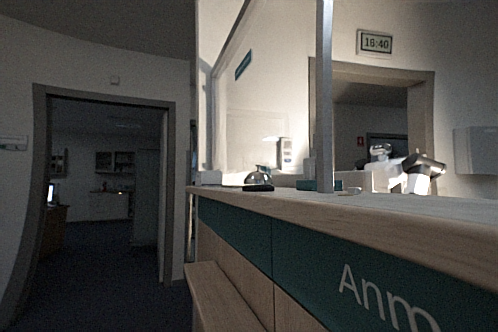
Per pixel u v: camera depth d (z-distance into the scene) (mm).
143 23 2385
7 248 2448
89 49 2731
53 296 2831
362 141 4764
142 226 3991
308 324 448
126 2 2154
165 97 2933
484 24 2435
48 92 2587
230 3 1745
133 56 2857
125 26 2445
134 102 2813
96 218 7066
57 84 2623
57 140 7425
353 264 346
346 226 249
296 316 483
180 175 2925
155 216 4060
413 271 274
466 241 165
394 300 294
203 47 1663
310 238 437
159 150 4213
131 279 3054
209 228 1240
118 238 5263
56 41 2657
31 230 2478
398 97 4457
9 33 2574
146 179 4051
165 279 2792
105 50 2775
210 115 1646
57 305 2630
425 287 266
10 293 2439
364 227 229
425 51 2281
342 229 255
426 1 2277
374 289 316
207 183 1221
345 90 4045
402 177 1589
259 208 452
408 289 280
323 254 404
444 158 2280
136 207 3982
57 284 3116
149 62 2906
